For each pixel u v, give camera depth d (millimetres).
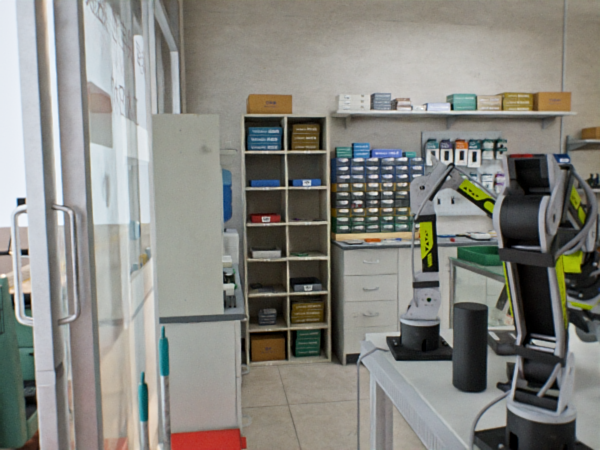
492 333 1269
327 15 3807
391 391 1076
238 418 1993
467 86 3998
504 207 650
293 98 3823
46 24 1022
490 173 4057
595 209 627
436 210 4022
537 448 723
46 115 1010
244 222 3507
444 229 4069
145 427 1322
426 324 1190
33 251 994
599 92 4152
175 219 1891
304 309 3702
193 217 1899
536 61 4057
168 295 1910
